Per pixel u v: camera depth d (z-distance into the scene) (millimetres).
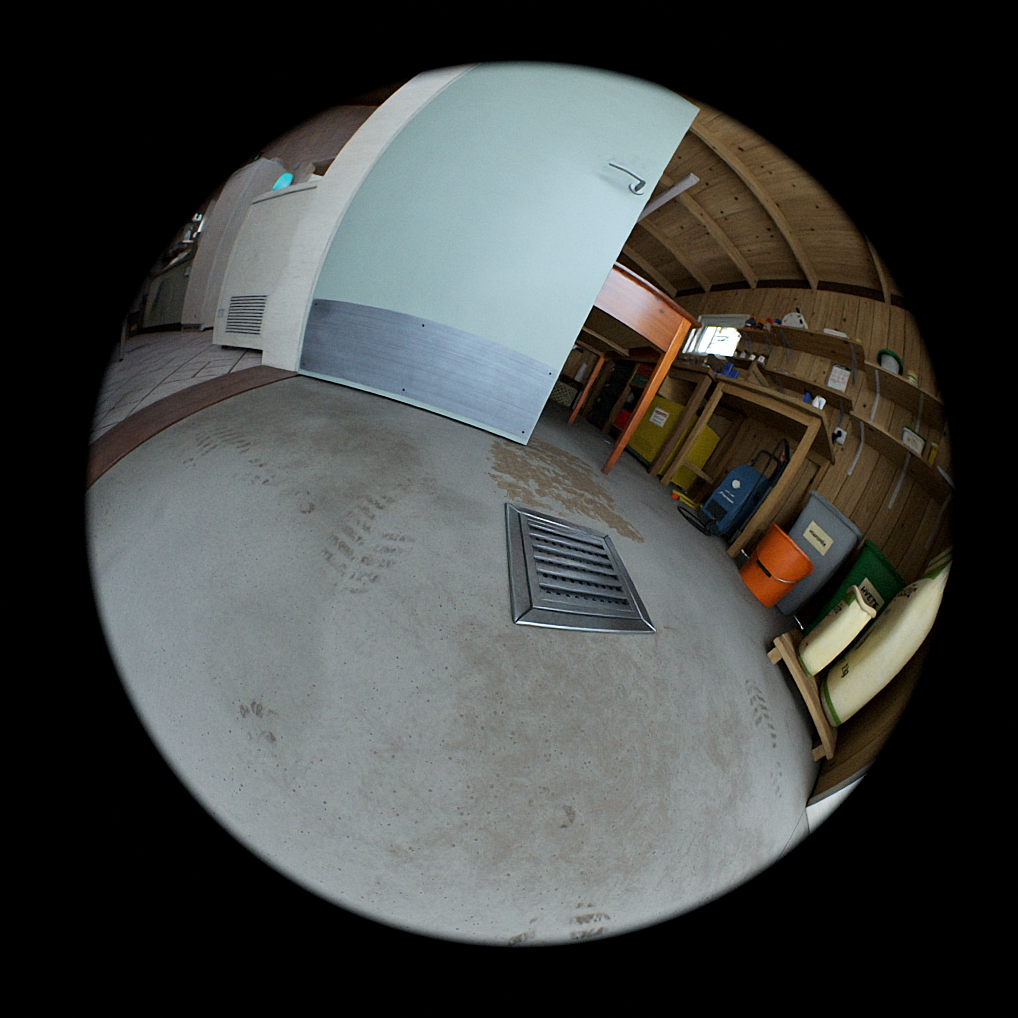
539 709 184
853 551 494
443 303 529
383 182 248
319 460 323
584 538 462
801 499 900
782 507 1030
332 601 182
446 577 273
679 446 1576
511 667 213
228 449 221
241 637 102
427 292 504
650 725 191
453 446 579
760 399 898
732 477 1122
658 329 677
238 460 223
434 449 525
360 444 414
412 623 209
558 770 135
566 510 551
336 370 578
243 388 354
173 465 124
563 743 159
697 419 1463
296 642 134
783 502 1028
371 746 105
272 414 349
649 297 618
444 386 662
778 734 167
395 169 224
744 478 1048
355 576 217
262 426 306
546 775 129
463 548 324
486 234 423
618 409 2306
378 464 390
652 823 84
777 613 659
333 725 102
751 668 320
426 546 297
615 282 604
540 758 142
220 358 423
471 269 482
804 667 276
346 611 183
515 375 665
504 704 178
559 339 614
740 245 859
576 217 396
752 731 182
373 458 397
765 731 178
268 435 299
